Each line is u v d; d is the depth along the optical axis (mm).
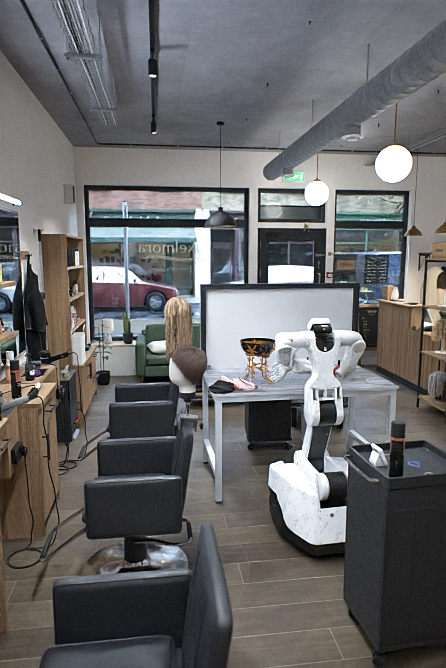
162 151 7362
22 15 3250
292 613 2531
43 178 5189
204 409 4262
